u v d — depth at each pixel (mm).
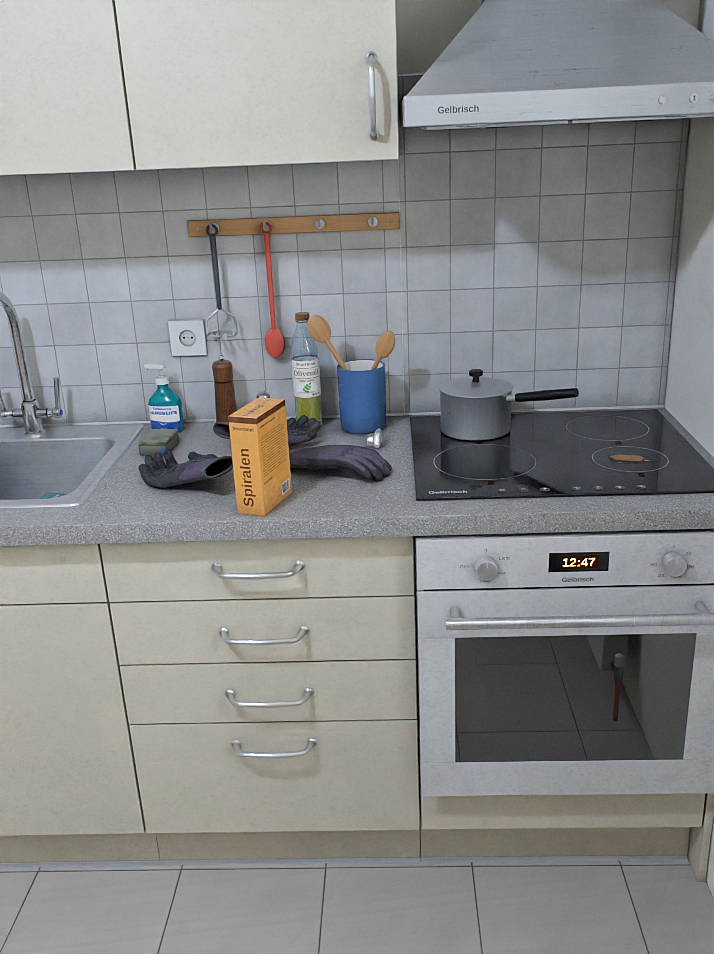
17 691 1842
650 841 2021
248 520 1644
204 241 2061
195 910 1960
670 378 2127
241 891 2003
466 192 2007
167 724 1864
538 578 1668
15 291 2116
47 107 1666
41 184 2026
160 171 2008
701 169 1881
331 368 2163
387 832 2033
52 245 2074
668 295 2077
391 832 2033
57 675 1825
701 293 1899
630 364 2139
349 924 1909
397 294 2093
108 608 1768
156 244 2067
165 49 1625
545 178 1991
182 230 2054
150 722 1862
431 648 1730
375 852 2055
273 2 1592
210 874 2053
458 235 2041
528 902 1943
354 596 1748
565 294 2083
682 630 1700
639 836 2017
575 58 1531
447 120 1507
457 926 1893
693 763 1811
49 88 1654
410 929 1891
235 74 1636
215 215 2040
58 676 1826
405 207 2022
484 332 2120
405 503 1688
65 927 1933
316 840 2047
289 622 1766
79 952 1873
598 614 1692
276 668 1805
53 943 1896
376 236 2047
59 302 2122
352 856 2061
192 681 1822
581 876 2004
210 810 1942
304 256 2067
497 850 2043
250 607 1756
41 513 1714
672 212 2010
